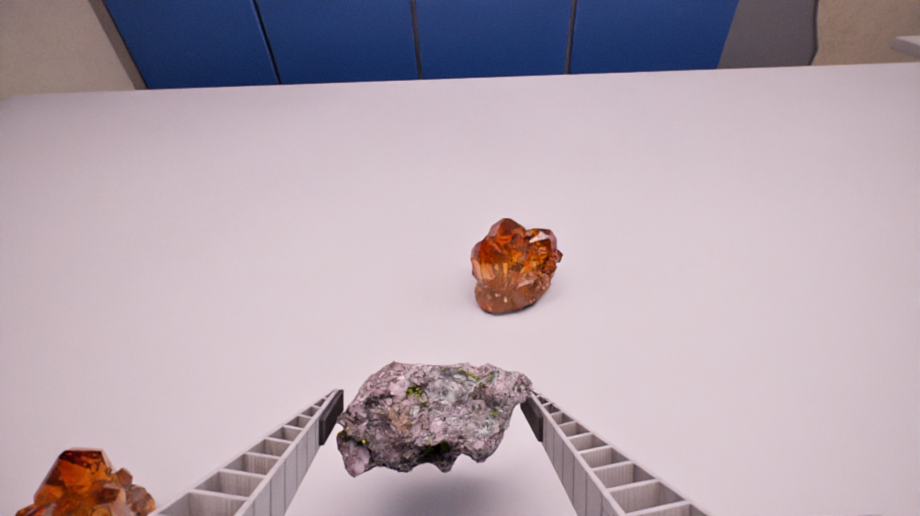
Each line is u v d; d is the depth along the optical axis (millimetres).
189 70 885
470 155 494
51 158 542
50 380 276
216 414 251
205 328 305
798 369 257
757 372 256
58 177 500
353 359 277
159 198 451
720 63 1230
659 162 461
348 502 211
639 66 842
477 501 208
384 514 206
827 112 541
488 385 158
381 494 213
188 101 688
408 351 280
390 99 652
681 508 93
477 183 444
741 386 250
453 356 276
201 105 670
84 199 457
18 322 318
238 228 401
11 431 249
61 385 272
